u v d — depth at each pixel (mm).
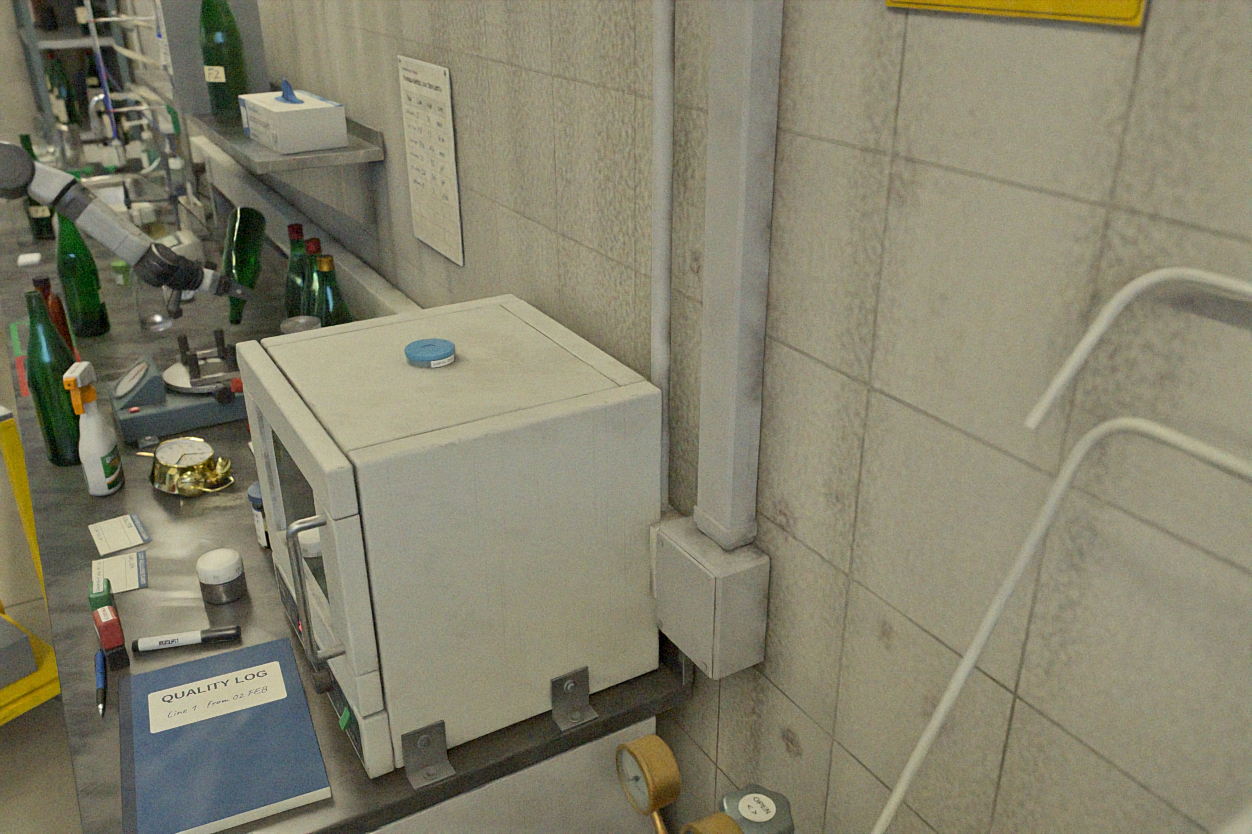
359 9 1892
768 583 1132
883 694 1007
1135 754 764
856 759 1070
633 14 1121
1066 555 779
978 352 809
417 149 1774
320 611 1215
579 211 1329
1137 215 669
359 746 1175
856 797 1085
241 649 1376
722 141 967
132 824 1109
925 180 817
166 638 1398
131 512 1732
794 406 1028
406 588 1097
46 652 2493
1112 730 778
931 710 951
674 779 888
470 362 1249
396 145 1882
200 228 3281
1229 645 680
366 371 1226
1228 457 556
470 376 1211
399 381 1199
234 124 2178
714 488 1116
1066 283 726
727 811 920
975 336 808
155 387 1982
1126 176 670
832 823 1135
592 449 1153
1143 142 655
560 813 1300
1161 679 731
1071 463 658
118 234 2180
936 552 899
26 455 1923
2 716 2326
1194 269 631
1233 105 602
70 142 4341
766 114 942
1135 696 753
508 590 1167
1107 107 670
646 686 1328
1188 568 693
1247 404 634
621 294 1282
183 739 1224
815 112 908
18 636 2384
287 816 1138
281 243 2657
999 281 776
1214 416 654
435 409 1129
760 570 1118
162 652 1397
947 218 806
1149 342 681
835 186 907
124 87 4848
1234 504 656
